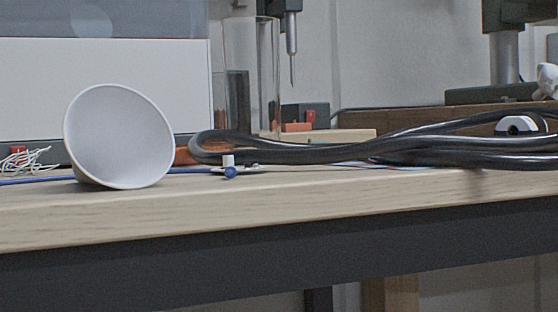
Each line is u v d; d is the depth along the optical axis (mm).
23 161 672
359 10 1237
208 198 422
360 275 508
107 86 454
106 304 435
